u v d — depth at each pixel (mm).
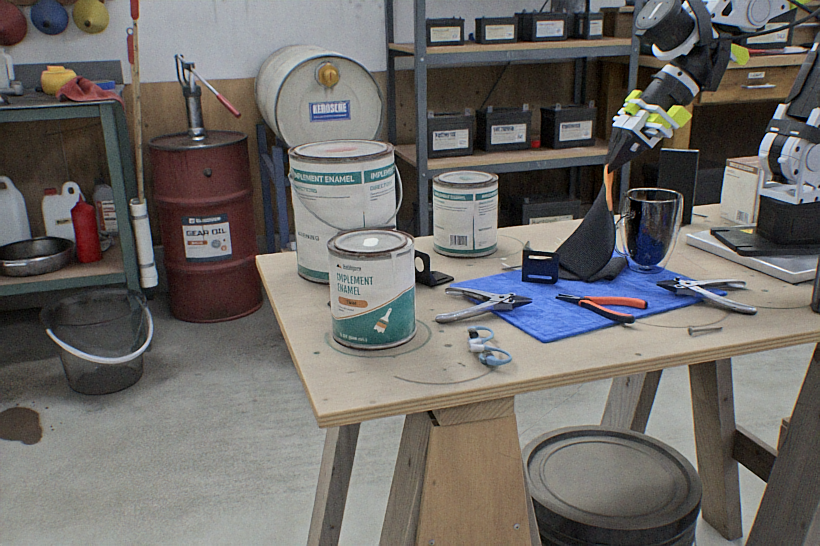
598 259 1118
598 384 2383
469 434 891
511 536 957
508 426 901
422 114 2820
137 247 2588
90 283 2569
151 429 2195
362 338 930
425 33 2727
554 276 1112
